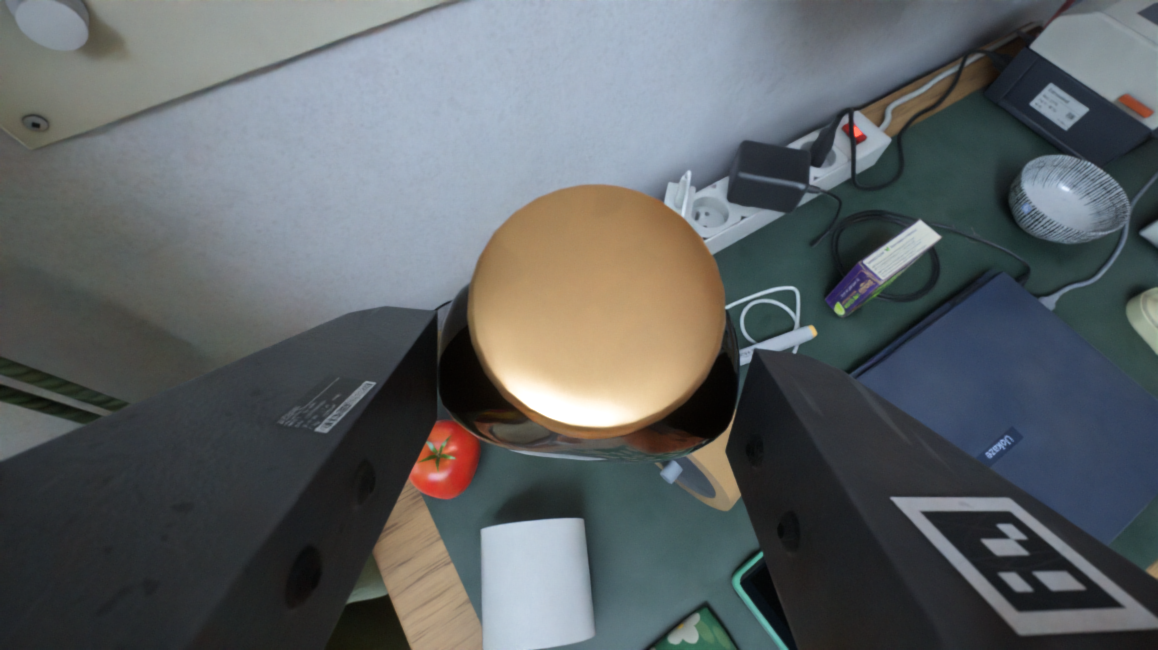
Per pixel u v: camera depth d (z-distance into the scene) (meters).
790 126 0.622
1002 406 0.452
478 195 0.417
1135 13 0.524
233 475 0.053
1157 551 0.422
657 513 0.435
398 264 0.432
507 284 0.060
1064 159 0.553
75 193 0.256
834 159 0.557
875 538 0.056
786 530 0.074
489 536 0.365
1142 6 0.528
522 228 0.061
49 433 0.372
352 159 0.326
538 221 0.062
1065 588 0.052
